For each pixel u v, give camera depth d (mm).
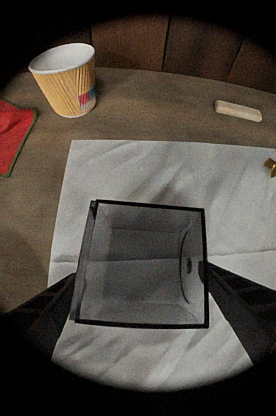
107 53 287
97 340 139
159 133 247
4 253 158
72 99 211
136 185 207
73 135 229
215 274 98
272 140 273
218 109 273
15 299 143
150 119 257
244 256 186
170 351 141
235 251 187
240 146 255
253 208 213
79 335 139
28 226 173
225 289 82
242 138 264
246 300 77
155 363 136
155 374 131
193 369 135
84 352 133
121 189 203
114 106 261
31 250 164
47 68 207
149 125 252
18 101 250
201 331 150
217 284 89
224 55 285
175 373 133
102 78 291
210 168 230
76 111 233
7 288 145
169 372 133
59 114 242
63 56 209
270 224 206
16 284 149
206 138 254
